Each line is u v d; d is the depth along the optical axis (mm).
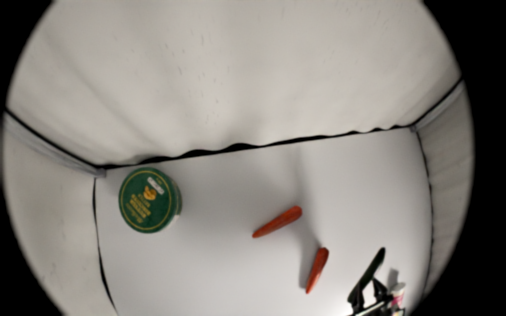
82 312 240
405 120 581
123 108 312
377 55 253
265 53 249
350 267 468
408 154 585
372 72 300
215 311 439
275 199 552
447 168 405
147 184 498
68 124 292
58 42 126
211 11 181
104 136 394
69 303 212
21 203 189
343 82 340
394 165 573
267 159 591
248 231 524
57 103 229
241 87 337
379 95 379
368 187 552
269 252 502
